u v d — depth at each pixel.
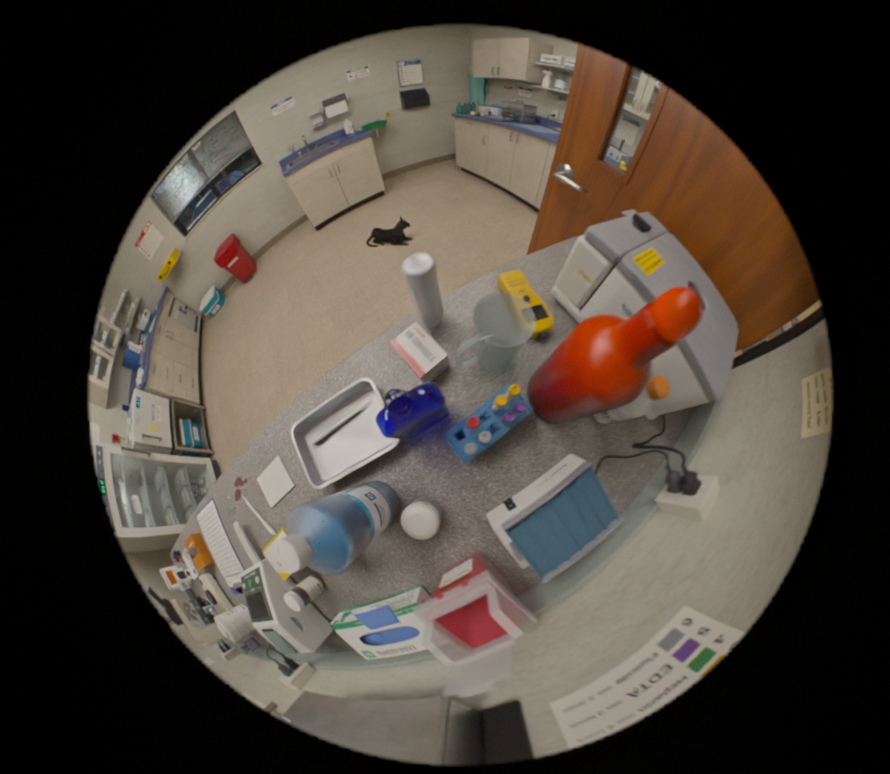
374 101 0.779
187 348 1.212
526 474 0.382
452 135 1.685
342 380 0.425
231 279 1.654
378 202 1.833
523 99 0.808
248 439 1.293
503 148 1.261
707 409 0.343
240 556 0.321
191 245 0.793
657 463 0.374
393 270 1.567
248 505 0.354
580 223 0.621
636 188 0.332
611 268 0.280
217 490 0.363
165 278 0.624
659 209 0.322
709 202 0.155
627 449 0.385
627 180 0.332
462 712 0.067
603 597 0.209
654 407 0.344
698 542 0.151
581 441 0.392
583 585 0.265
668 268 0.237
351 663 0.218
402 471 0.387
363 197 1.707
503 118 0.944
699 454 0.292
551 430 0.398
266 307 1.559
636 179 0.306
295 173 0.972
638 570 0.208
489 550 0.352
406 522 0.310
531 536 0.270
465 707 0.078
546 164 1.136
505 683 0.127
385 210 1.781
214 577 0.271
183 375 1.094
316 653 0.250
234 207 0.957
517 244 1.618
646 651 0.066
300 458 0.357
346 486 0.380
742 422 0.209
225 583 0.280
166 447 0.676
